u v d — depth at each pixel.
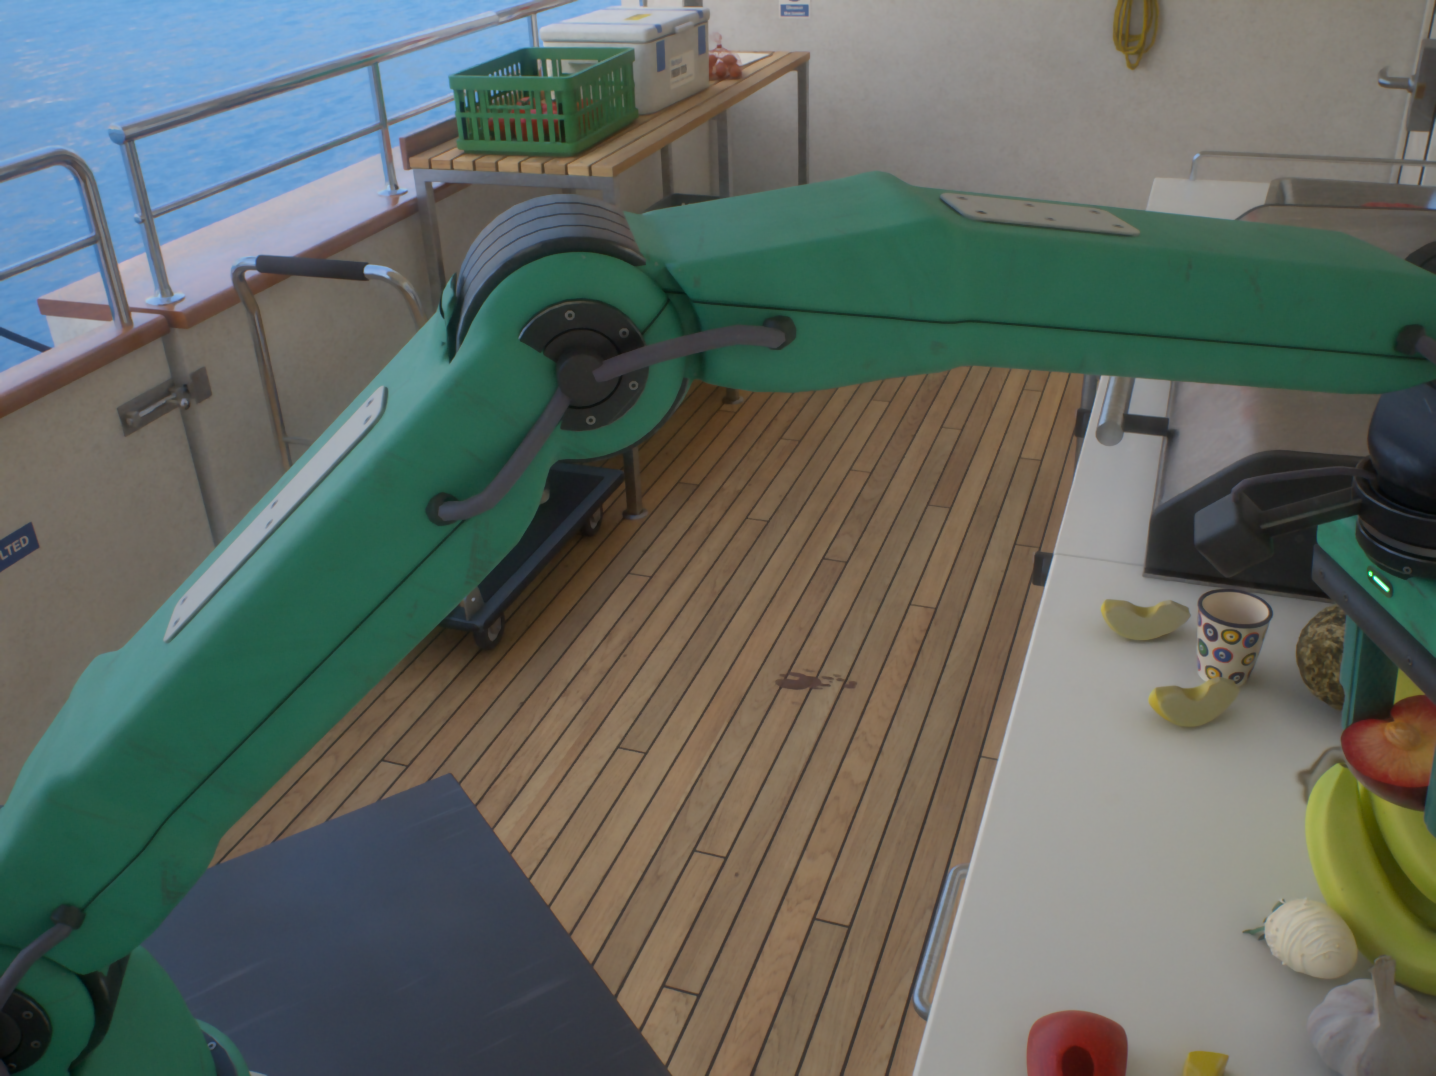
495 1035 0.742
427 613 0.432
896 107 4.469
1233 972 0.725
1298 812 0.835
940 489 3.243
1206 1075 0.654
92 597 2.299
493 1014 0.756
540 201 0.434
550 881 2.107
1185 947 0.742
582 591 2.890
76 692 0.495
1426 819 0.575
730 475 3.364
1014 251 0.413
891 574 2.897
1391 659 0.553
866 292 0.408
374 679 0.442
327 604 0.425
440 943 0.805
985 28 4.247
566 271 0.392
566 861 2.145
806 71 3.970
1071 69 4.215
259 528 0.452
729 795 2.272
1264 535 0.541
